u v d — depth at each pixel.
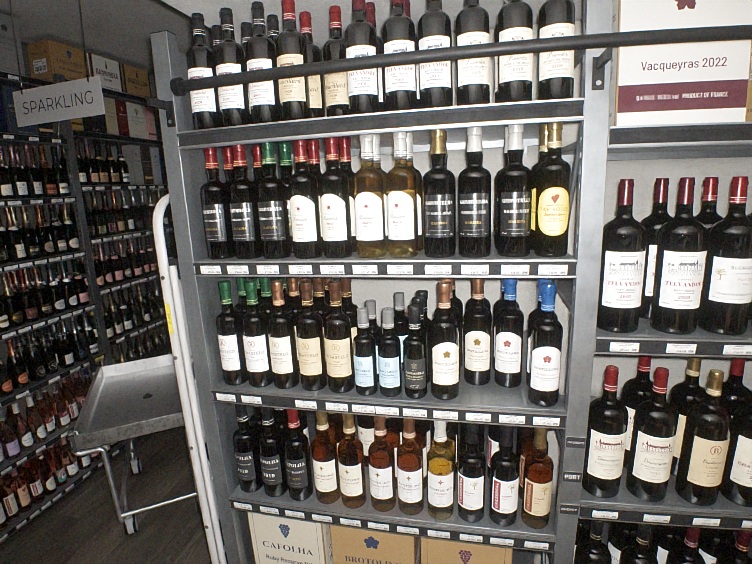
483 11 0.886
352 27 0.946
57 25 2.459
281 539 1.356
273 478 1.281
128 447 2.644
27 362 2.423
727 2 0.802
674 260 0.907
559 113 0.869
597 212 0.895
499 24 0.895
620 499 1.055
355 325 1.229
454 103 1.491
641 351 0.937
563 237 0.951
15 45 2.074
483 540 1.138
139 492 2.622
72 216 2.799
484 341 1.142
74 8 2.262
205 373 1.218
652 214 1.024
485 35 0.898
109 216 2.977
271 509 1.276
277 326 1.158
